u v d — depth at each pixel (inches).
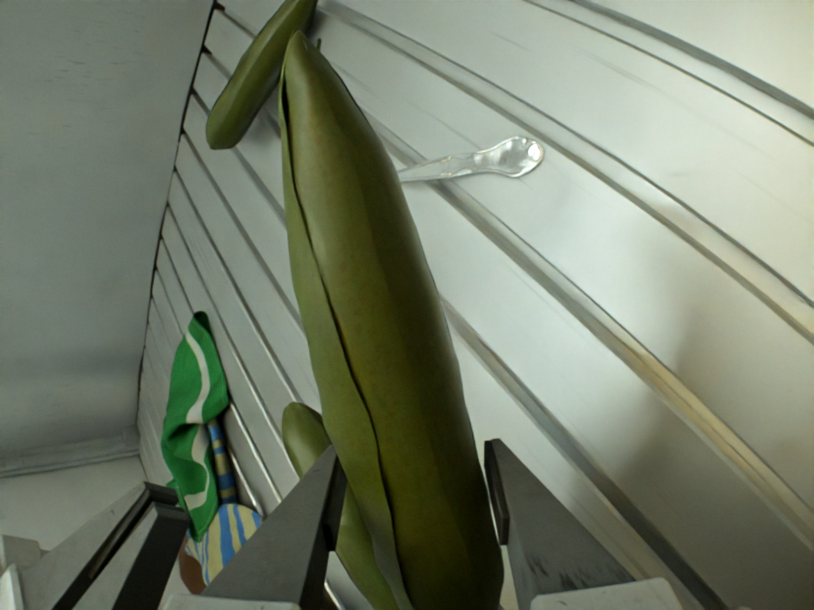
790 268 5.48
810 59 5.02
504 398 9.03
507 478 4.68
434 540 4.46
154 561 3.95
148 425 29.75
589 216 7.62
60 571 4.11
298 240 4.10
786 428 5.53
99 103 19.18
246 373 17.53
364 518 4.82
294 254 4.19
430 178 9.71
